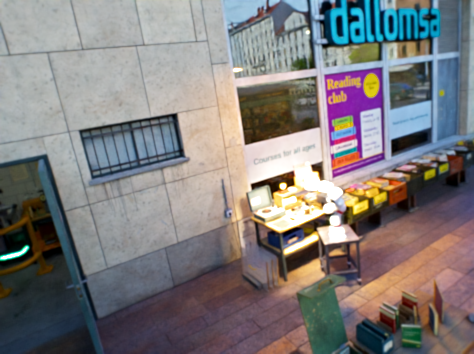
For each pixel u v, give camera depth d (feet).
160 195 13.479
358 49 26.814
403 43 23.392
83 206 12.023
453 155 19.876
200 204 14.493
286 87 31.563
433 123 24.177
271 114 31.028
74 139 11.515
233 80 15.103
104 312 13.018
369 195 16.283
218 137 14.437
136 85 12.316
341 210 12.273
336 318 6.792
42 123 10.936
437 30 21.696
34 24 10.388
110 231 12.657
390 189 16.145
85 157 11.793
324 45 29.847
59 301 14.684
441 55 23.417
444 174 18.636
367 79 19.963
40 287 16.233
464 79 24.895
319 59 17.547
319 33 17.279
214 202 14.842
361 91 19.849
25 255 20.054
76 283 8.958
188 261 14.622
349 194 16.537
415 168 18.865
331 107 18.760
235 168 15.135
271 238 14.068
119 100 12.088
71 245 11.986
